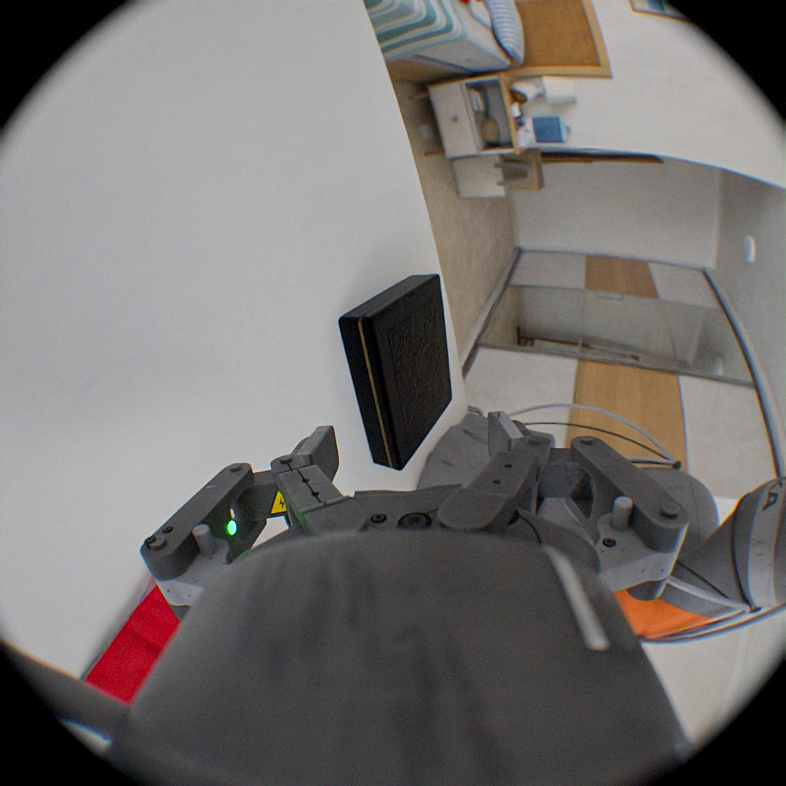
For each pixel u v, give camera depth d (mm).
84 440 114
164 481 155
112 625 116
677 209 2458
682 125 1039
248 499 113
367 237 279
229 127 146
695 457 1416
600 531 72
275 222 196
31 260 78
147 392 144
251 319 196
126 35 62
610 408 1859
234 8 103
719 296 2219
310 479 94
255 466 213
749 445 1286
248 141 160
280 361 221
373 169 268
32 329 86
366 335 255
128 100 88
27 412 87
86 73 59
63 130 67
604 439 1722
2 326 71
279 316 214
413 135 1596
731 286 2124
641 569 59
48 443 97
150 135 109
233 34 115
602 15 778
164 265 140
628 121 1230
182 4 74
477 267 2702
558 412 1960
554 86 1190
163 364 150
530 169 1891
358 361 273
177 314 153
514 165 1836
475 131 1478
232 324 184
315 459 130
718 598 164
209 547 77
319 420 263
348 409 293
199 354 168
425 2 468
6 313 72
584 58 1056
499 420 142
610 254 3244
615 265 3094
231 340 185
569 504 109
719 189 1972
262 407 213
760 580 141
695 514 300
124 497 134
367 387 284
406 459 327
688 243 2617
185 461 167
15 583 68
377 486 353
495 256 3133
